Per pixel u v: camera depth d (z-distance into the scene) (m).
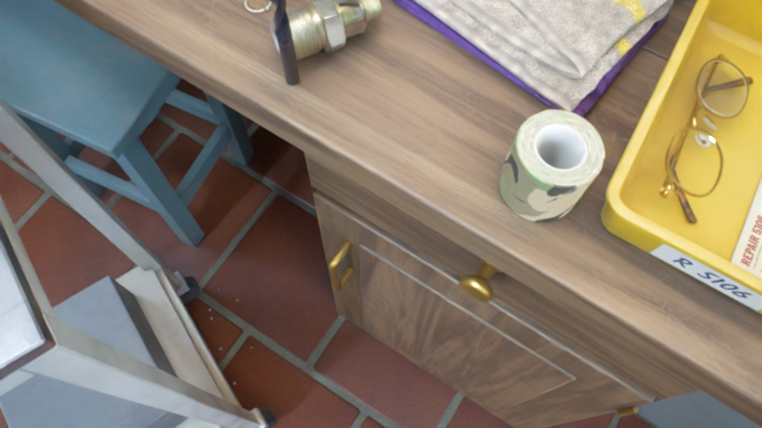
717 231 0.373
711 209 0.379
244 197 1.254
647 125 0.358
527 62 0.402
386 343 1.047
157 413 0.779
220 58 0.421
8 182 1.256
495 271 0.489
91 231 1.217
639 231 0.347
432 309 0.693
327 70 0.418
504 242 0.372
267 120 0.421
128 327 0.822
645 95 0.417
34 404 0.779
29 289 0.349
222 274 1.188
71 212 1.232
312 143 0.408
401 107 0.408
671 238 0.330
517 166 0.342
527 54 0.401
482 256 0.397
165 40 0.426
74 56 0.841
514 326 0.586
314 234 1.225
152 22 0.432
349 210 0.608
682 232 0.372
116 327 0.822
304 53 0.403
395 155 0.393
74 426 0.770
